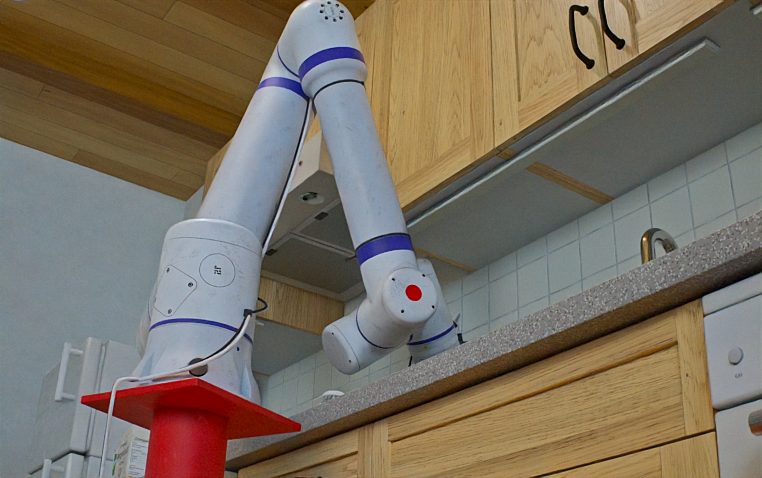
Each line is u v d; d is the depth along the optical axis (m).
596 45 1.586
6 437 3.426
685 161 1.764
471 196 1.887
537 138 1.717
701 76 1.523
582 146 1.735
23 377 3.562
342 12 1.701
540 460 1.037
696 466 0.853
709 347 0.868
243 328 1.279
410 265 1.532
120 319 3.925
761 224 0.830
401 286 1.499
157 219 4.223
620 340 0.993
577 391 1.035
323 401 1.470
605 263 1.871
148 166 4.074
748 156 1.634
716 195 1.673
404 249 1.545
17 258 3.734
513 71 1.778
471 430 1.170
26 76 3.299
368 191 1.572
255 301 1.378
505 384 1.131
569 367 1.047
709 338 0.871
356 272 2.534
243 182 1.630
